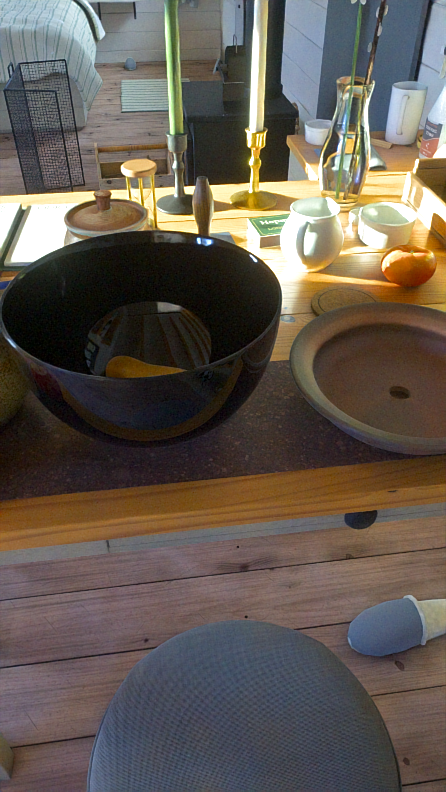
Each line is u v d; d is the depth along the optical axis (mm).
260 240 880
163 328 650
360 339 678
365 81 884
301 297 782
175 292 641
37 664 1159
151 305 647
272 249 887
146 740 608
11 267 840
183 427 480
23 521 505
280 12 1836
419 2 1548
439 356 662
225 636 695
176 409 456
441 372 643
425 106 1623
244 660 671
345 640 1196
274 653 677
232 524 532
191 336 643
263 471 547
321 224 778
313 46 2567
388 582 1296
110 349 635
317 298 769
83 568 1324
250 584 1292
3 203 1019
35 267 561
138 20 5040
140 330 648
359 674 1144
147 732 613
